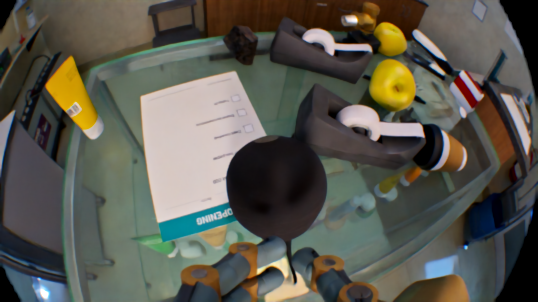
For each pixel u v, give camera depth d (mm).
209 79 324
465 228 1171
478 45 1093
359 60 308
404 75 265
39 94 989
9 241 309
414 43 398
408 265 1062
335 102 249
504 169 1034
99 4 1262
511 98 353
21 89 927
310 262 101
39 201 521
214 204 231
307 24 1673
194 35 1629
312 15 1600
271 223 159
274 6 1468
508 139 275
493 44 871
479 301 727
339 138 237
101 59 1738
